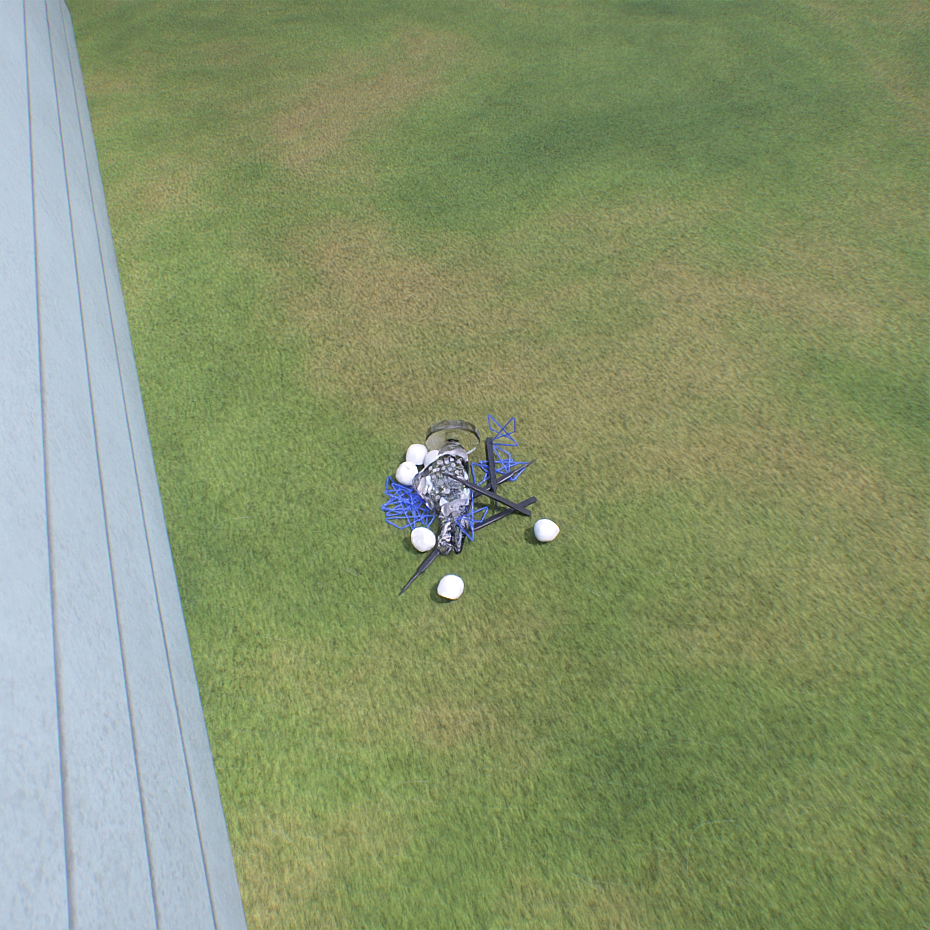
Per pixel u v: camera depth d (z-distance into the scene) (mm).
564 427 991
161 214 1477
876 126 1461
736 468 920
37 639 468
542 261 1248
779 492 890
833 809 655
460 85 1764
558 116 1607
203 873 587
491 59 1855
